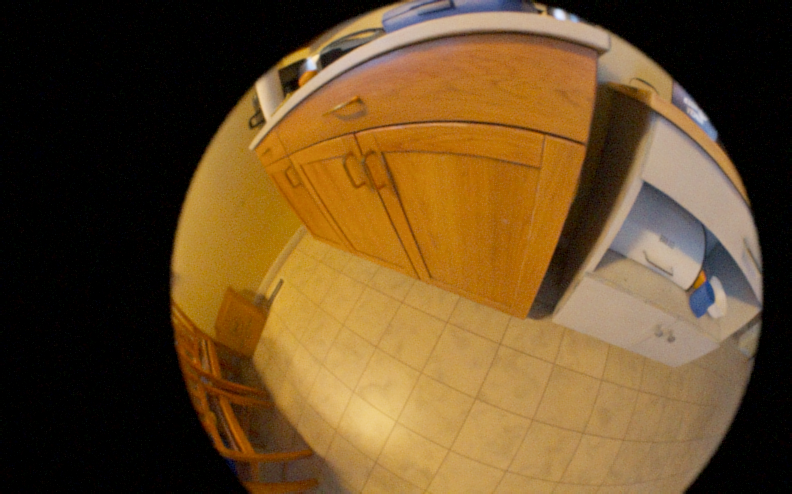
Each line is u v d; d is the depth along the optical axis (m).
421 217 0.493
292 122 0.274
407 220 0.525
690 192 0.151
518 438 0.626
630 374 0.670
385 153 0.345
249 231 0.779
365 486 0.527
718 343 0.289
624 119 0.243
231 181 0.460
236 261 0.731
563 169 0.240
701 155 0.083
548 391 0.699
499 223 0.404
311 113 0.251
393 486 0.540
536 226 0.358
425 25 0.074
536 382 0.721
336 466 0.564
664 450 0.417
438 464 0.596
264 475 0.378
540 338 0.799
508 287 0.601
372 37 0.127
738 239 0.093
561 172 0.246
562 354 0.759
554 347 0.776
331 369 0.793
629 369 0.681
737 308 0.201
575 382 0.700
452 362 0.787
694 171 0.118
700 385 0.507
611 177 0.369
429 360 0.796
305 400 0.716
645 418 0.553
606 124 0.400
